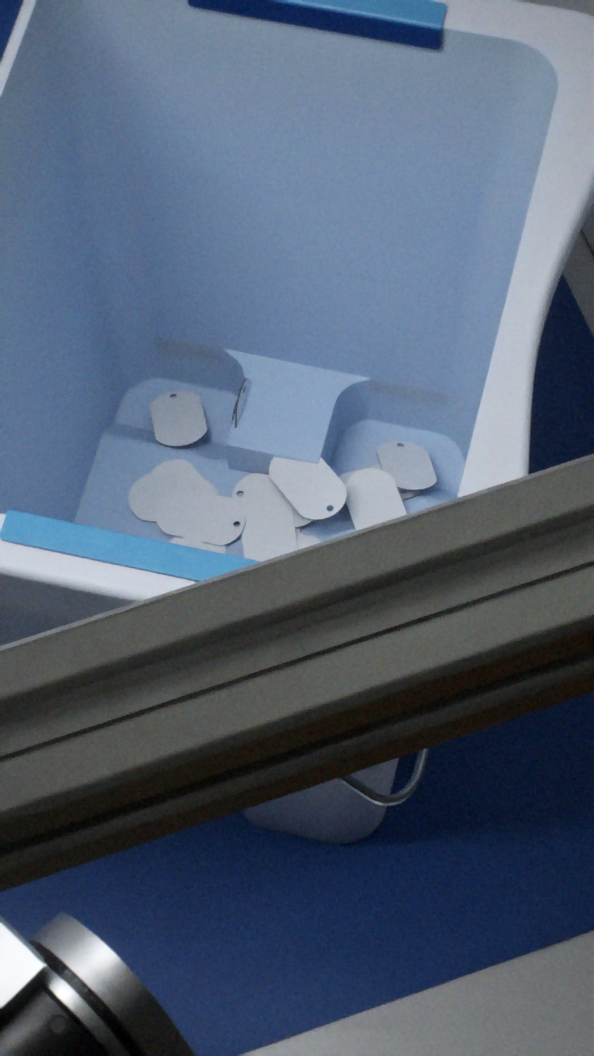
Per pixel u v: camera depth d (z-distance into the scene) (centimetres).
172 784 27.3
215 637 27.6
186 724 27.1
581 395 144.8
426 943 129.7
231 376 143.3
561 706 135.7
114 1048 83.2
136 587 101.9
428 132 121.1
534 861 131.6
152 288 138.0
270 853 132.3
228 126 124.5
